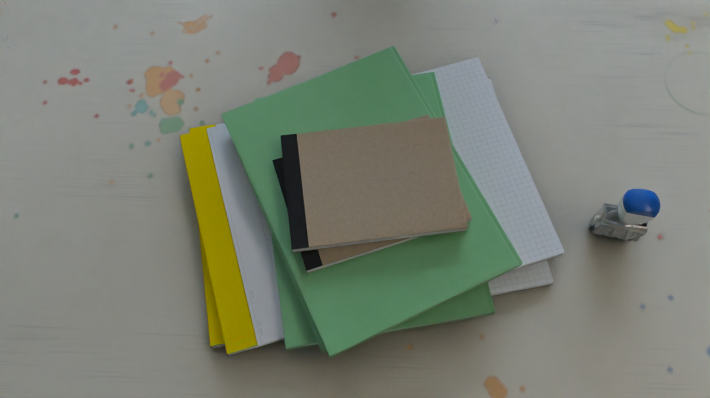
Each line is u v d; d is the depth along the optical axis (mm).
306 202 500
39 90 616
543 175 578
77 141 595
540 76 618
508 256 499
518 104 606
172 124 600
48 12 651
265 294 517
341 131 524
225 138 571
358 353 519
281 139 521
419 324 498
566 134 594
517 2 651
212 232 537
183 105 609
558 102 607
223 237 535
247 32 640
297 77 620
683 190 571
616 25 640
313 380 511
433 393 507
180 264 549
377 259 499
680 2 650
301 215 496
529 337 523
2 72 624
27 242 558
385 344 522
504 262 498
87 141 595
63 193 575
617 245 552
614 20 642
